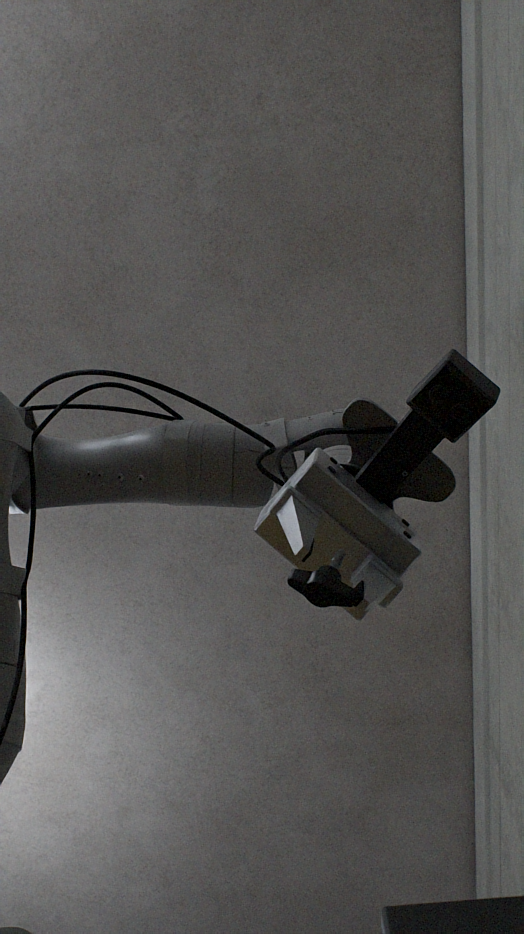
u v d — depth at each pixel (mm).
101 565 2647
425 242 2350
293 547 591
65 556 2638
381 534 658
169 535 2616
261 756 2857
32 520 859
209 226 2338
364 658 2744
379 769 2872
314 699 2790
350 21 2184
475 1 2129
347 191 2310
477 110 2205
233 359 2450
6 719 738
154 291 2392
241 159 2285
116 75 2223
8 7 2176
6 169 2294
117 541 2622
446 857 2982
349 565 659
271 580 2661
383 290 2390
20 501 922
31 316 2414
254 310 2407
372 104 2243
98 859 2988
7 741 777
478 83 2184
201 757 2859
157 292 2393
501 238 2136
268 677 2766
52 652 2740
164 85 2230
